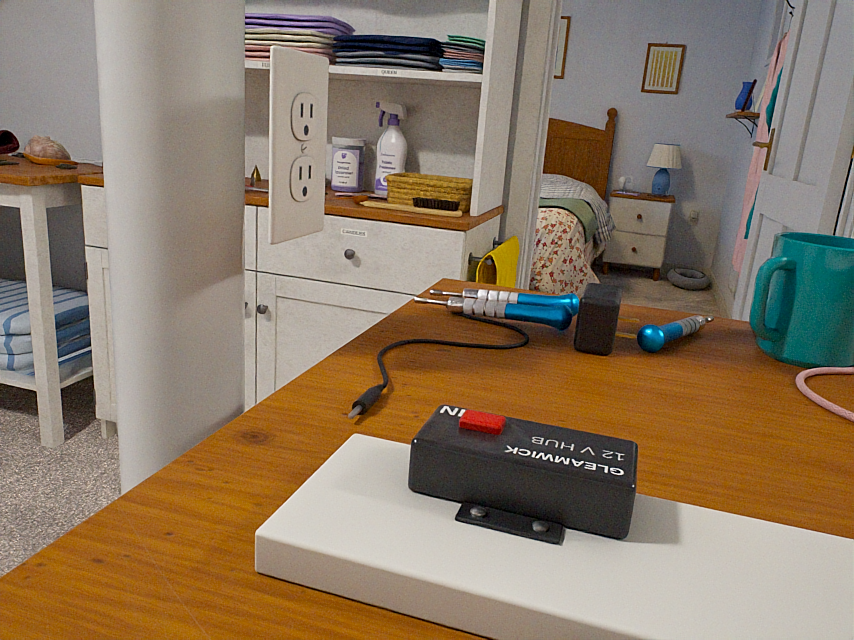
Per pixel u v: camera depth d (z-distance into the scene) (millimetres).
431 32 1908
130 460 488
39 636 216
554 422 402
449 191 1723
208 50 419
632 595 229
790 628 219
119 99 418
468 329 568
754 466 367
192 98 421
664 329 551
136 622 225
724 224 4867
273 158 407
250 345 1866
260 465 329
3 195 1882
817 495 342
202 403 478
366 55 1720
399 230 1657
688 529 270
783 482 352
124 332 461
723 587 237
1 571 1514
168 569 251
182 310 454
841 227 1788
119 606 231
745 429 414
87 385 2504
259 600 239
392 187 1771
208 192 442
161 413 471
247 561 259
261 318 1834
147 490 301
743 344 587
